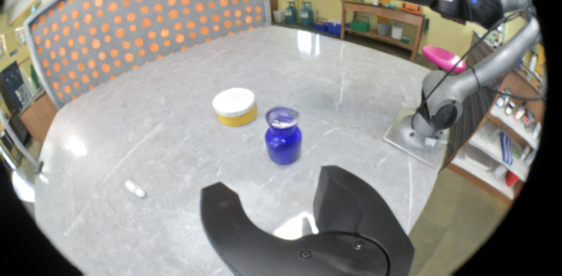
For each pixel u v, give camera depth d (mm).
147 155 290
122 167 252
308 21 3846
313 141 309
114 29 597
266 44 809
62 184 142
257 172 262
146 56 770
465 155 562
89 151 271
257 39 895
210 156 295
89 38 515
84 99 521
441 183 584
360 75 498
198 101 453
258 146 311
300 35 902
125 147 303
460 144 587
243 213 68
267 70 575
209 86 518
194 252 129
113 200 176
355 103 389
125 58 694
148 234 138
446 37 1776
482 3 73
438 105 177
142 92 524
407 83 432
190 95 483
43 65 330
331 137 311
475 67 138
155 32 751
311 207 196
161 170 260
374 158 251
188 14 823
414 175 195
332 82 479
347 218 74
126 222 144
